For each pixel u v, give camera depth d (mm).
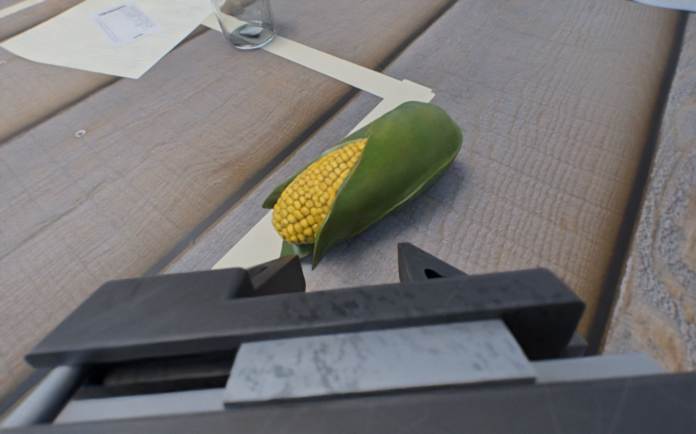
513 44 288
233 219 196
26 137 260
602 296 153
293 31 333
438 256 171
